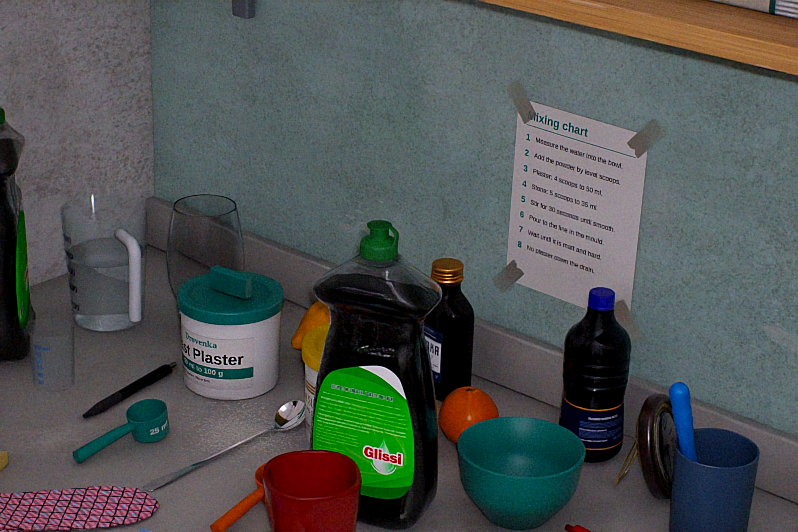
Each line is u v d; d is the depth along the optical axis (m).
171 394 1.741
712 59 1.524
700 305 1.605
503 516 1.502
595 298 1.587
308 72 1.855
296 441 1.660
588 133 1.632
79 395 1.734
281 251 1.939
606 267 1.662
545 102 1.657
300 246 1.940
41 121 1.921
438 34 1.721
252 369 1.723
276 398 1.740
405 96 1.773
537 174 1.686
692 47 1.276
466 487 1.514
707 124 1.546
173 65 1.995
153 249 2.084
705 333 1.610
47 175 1.950
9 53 1.862
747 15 1.300
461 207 1.765
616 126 1.610
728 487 1.470
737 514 1.486
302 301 1.939
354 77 1.813
